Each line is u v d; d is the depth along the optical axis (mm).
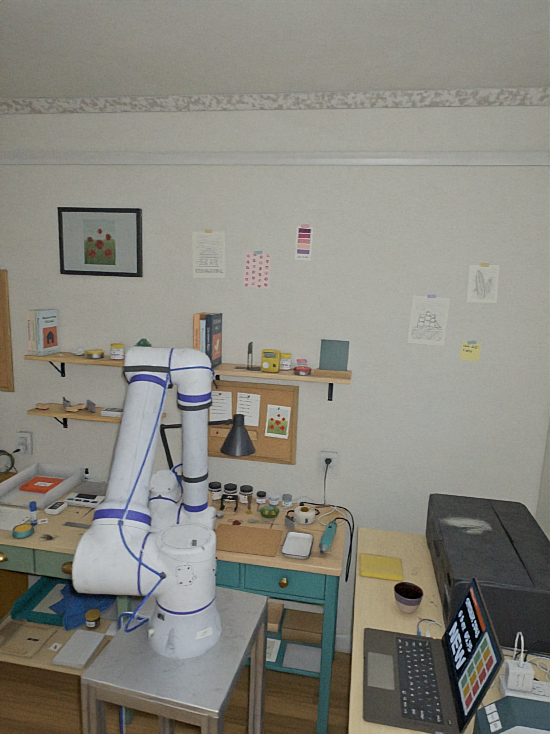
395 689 1253
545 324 2043
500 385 2115
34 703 2103
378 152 2024
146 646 1329
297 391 2256
